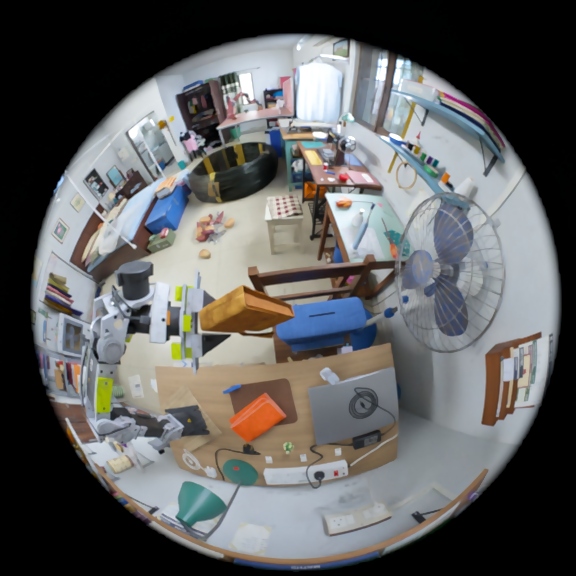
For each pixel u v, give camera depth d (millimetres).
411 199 621
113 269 1493
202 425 435
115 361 134
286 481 360
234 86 1238
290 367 527
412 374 815
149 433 206
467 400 343
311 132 1148
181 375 511
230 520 141
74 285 845
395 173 654
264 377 517
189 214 1795
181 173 1621
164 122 1038
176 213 1645
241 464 388
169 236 1543
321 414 456
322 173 843
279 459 416
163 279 1487
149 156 2110
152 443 384
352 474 378
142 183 2085
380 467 368
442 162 311
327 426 441
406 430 594
